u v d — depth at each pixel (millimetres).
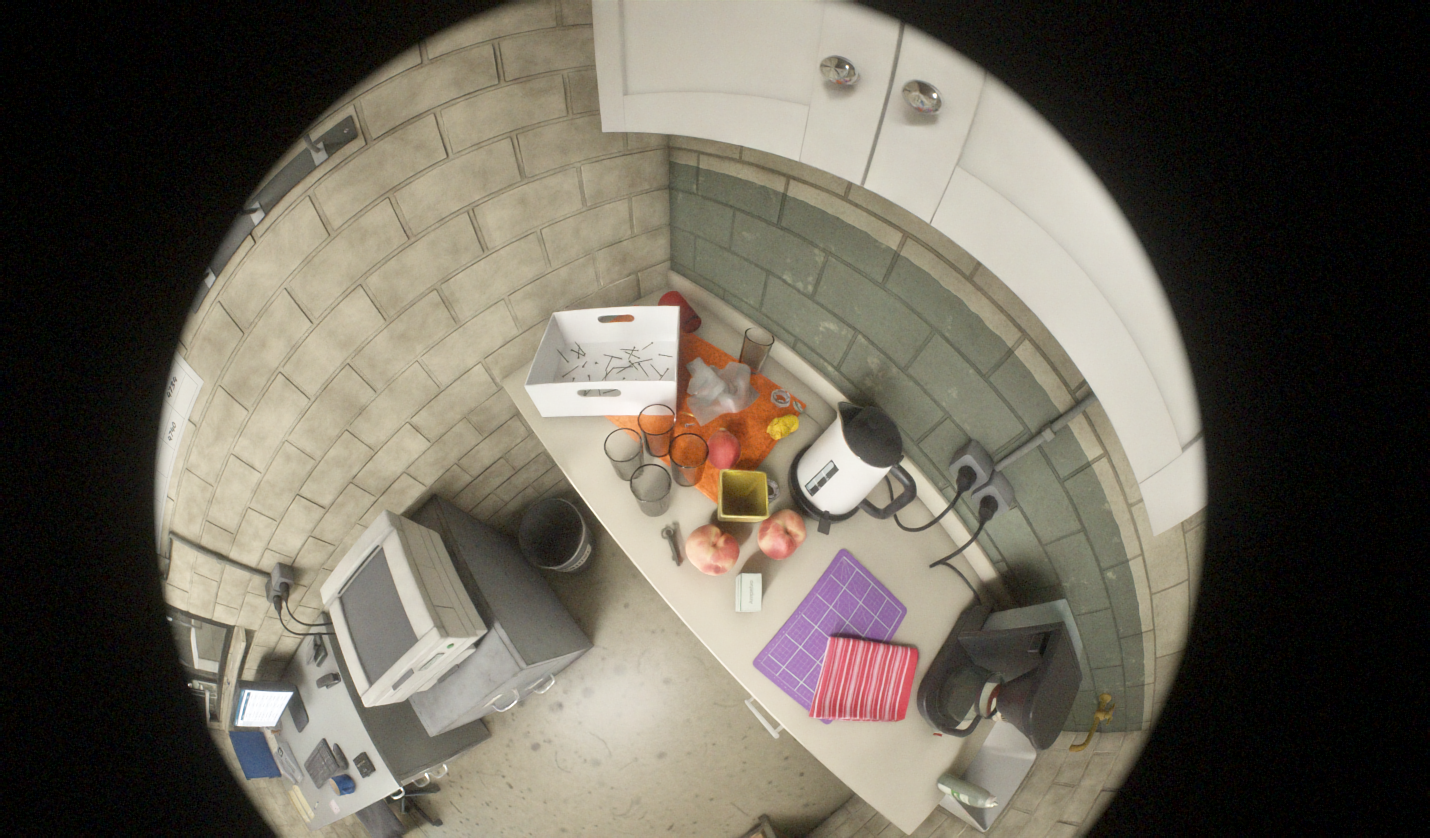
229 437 174
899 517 652
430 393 633
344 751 466
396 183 209
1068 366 211
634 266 776
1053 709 190
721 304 804
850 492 538
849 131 126
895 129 96
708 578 608
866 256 417
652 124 236
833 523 641
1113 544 208
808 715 511
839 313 562
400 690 513
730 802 1091
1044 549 391
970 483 448
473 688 671
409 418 631
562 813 1037
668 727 1242
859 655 536
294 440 360
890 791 423
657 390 642
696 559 560
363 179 148
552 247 574
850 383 668
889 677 517
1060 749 293
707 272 769
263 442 277
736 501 655
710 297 816
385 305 387
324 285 240
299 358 280
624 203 579
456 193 317
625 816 1054
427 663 533
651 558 621
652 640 1387
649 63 138
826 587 597
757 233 556
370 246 269
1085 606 294
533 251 551
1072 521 304
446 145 214
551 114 275
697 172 508
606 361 784
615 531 638
